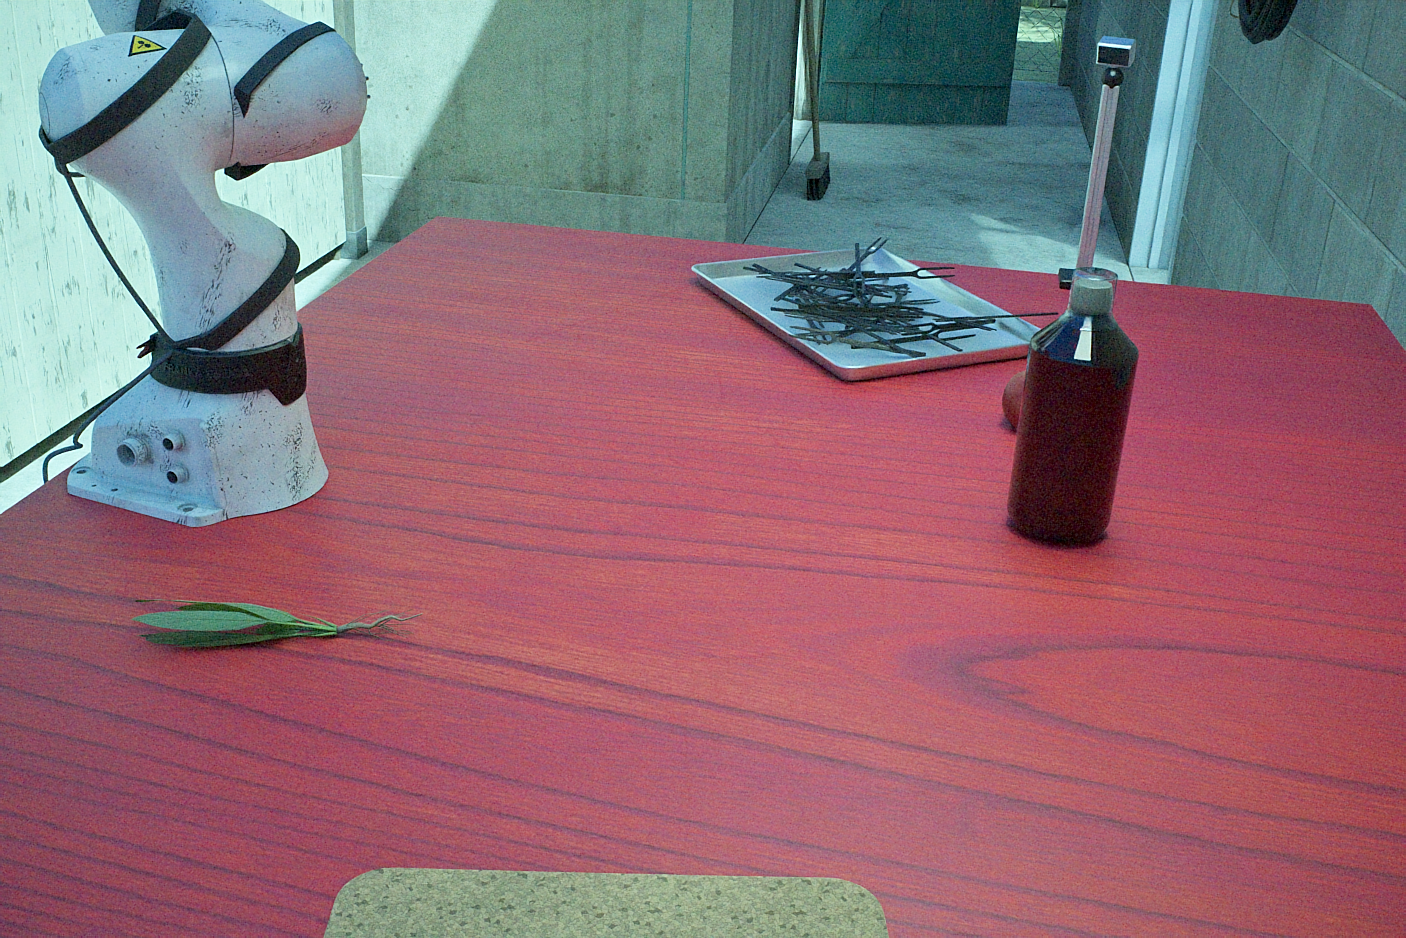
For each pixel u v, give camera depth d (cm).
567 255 193.2
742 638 104.9
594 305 174.1
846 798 88.1
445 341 160.5
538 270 186.4
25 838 81.2
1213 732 95.9
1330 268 232.0
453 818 84.8
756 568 114.8
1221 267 322.8
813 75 543.8
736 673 100.6
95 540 114.5
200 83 106.5
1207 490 131.6
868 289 176.9
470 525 119.7
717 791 88.3
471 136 455.7
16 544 113.3
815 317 164.8
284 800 85.6
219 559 112.6
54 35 292.8
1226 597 113.2
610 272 186.8
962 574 115.1
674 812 86.2
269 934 75.3
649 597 109.9
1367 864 83.8
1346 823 87.3
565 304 174.1
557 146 451.8
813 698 98.1
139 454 118.1
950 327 166.6
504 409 143.0
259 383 116.9
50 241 299.6
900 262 189.7
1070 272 190.7
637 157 448.4
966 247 494.6
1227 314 180.6
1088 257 187.4
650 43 433.6
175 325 115.1
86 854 80.3
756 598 110.4
